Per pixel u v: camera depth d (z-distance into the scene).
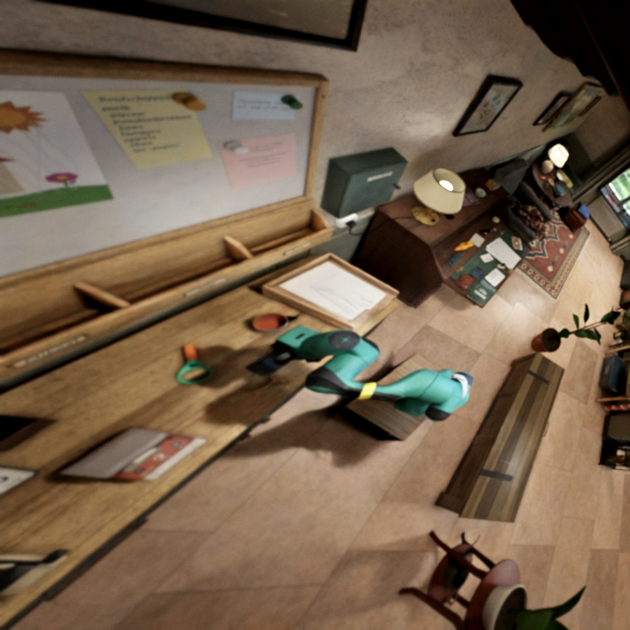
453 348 2.115
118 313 0.574
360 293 1.149
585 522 2.568
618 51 0.679
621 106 3.942
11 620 0.663
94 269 0.525
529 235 2.683
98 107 0.355
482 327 2.412
